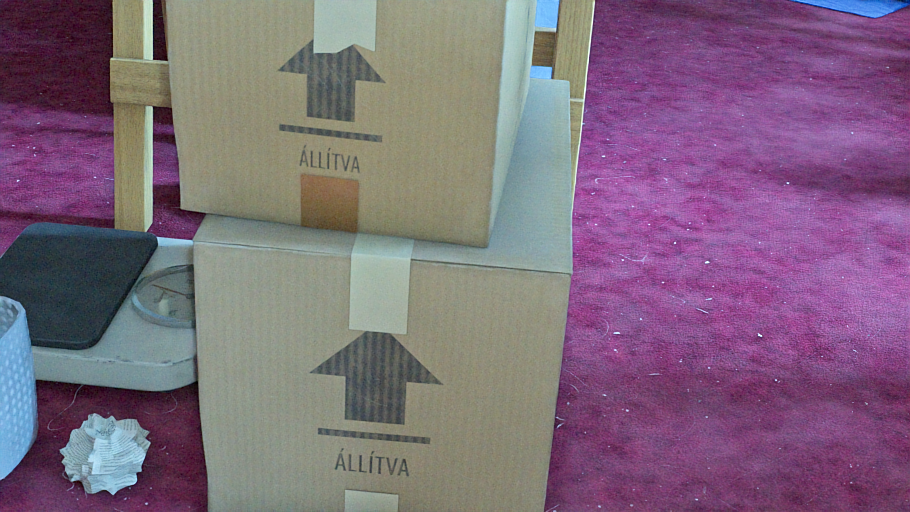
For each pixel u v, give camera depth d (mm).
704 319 1562
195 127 1058
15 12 2383
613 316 1555
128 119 1617
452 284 1057
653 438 1343
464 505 1164
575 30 1539
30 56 2192
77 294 1414
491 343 1080
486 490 1154
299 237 1072
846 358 1503
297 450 1147
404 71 1006
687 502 1255
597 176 1905
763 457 1326
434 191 1052
